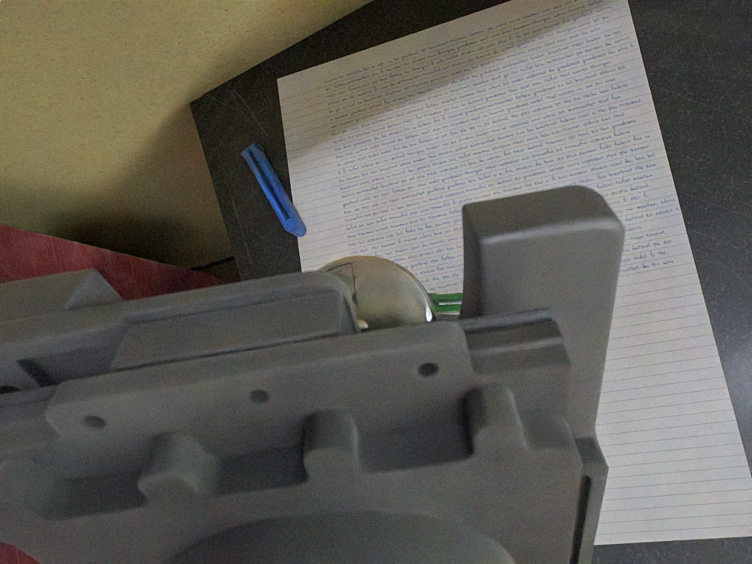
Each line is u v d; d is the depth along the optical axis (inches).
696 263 14.76
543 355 2.51
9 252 17.68
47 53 16.34
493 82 17.06
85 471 2.76
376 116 18.10
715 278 14.58
